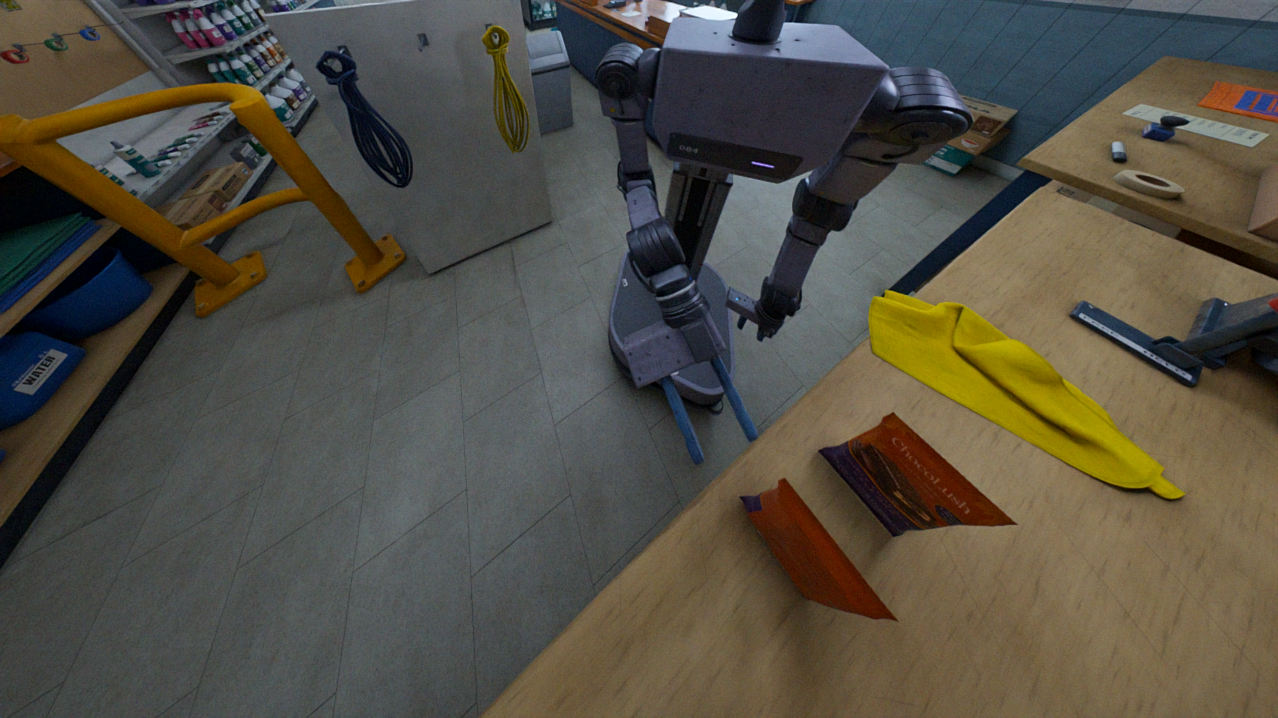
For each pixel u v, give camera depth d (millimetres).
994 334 516
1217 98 1089
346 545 872
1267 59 1254
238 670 746
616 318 1084
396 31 904
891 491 343
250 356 1260
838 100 412
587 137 2409
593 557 834
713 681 308
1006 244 668
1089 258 640
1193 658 316
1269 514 384
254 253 1620
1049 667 312
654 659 317
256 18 2584
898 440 321
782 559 324
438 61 999
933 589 344
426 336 1278
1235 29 1286
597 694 305
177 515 938
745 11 457
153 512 947
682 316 377
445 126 1127
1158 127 929
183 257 1332
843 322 1265
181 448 1054
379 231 1734
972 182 1874
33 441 1014
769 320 786
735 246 1561
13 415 1036
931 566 355
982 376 486
